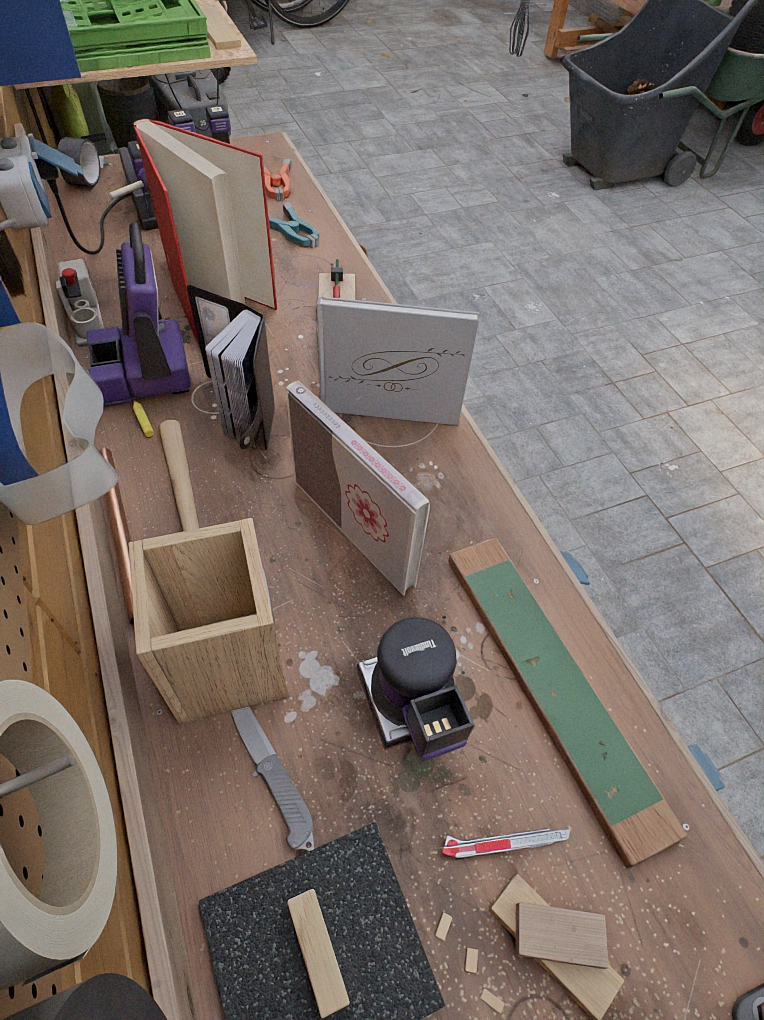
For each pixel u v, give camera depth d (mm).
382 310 916
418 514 751
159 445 1031
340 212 3125
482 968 648
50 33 967
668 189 3383
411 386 1022
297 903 643
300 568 909
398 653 710
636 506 2146
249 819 719
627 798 728
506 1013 627
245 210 1104
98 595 772
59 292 1102
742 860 715
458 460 1038
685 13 3109
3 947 223
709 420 2395
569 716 780
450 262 2919
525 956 633
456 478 1016
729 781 1640
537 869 701
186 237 1137
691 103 3079
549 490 2170
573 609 889
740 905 689
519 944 631
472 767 761
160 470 1002
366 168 3384
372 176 3337
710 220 3219
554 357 2567
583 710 785
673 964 656
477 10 4828
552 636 841
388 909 660
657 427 2363
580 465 2240
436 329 931
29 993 293
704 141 3722
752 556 2047
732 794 1622
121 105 2985
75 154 1397
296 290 1281
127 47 1694
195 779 741
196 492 980
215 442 1040
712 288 2883
